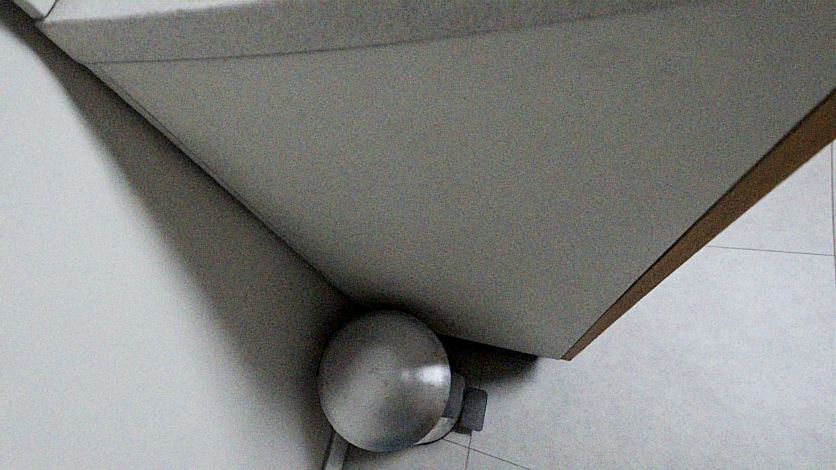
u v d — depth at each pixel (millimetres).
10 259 294
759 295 842
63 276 325
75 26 264
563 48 186
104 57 284
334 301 798
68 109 312
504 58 197
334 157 321
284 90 263
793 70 175
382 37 200
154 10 234
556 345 710
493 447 880
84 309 344
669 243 312
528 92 212
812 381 772
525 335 705
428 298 651
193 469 500
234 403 550
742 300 847
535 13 171
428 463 909
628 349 871
